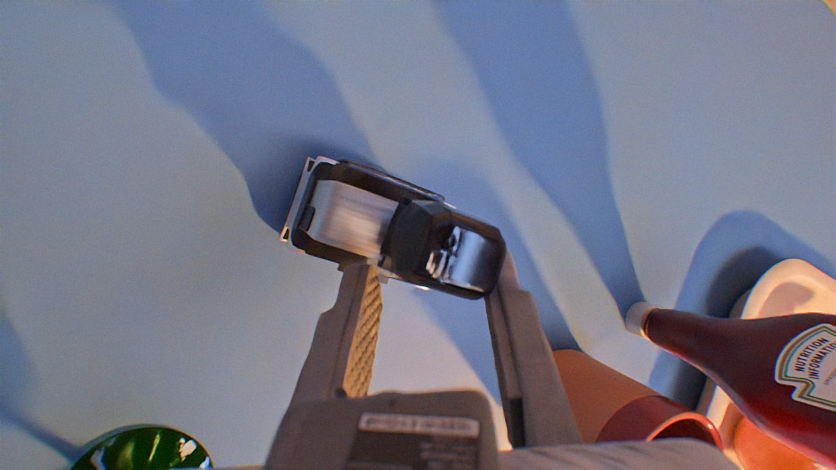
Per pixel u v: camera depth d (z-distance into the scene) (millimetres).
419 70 265
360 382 124
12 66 194
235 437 246
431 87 269
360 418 59
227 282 236
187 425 236
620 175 334
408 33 260
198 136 224
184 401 234
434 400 60
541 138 304
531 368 102
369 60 253
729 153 379
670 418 229
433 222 120
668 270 365
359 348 125
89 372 216
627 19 322
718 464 66
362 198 154
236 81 228
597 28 313
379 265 159
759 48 380
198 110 223
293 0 235
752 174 394
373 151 260
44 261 205
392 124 262
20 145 198
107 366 219
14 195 199
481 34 279
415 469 51
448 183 280
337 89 248
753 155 392
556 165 311
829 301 410
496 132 290
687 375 387
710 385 381
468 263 123
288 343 252
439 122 274
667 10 336
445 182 279
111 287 216
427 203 133
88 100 205
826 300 409
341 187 153
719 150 374
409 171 269
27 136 198
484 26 279
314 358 118
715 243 384
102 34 205
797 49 400
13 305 202
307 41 239
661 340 317
